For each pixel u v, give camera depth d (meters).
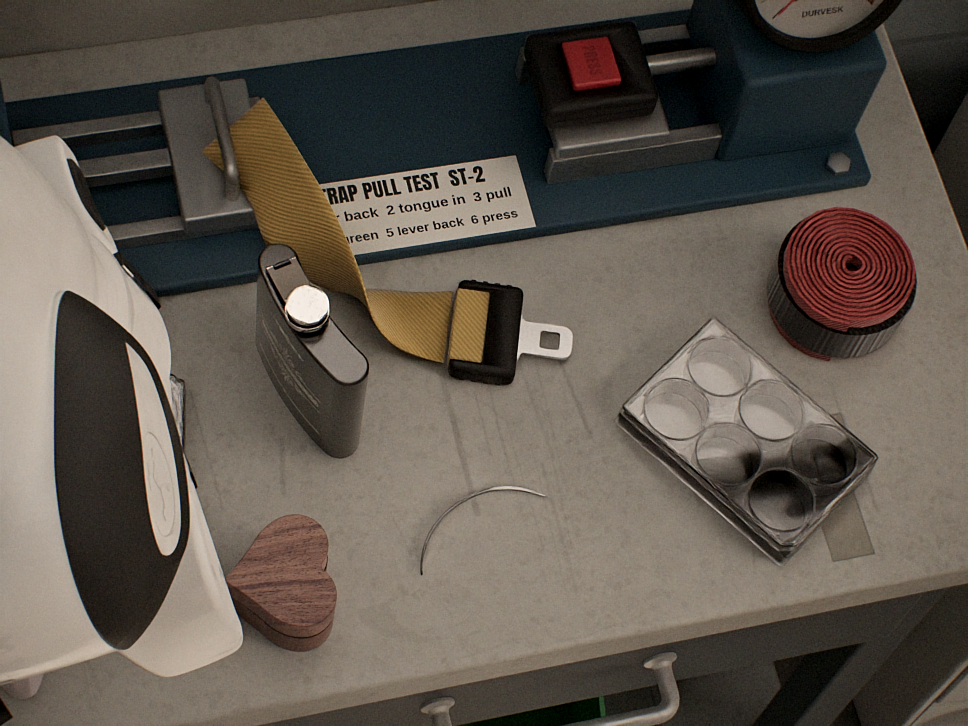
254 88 1.285
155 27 1.295
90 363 0.657
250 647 1.146
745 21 1.242
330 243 1.203
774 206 1.306
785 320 1.249
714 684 1.740
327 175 1.264
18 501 0.631
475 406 1.223
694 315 1.266
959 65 1.625
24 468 0.633
